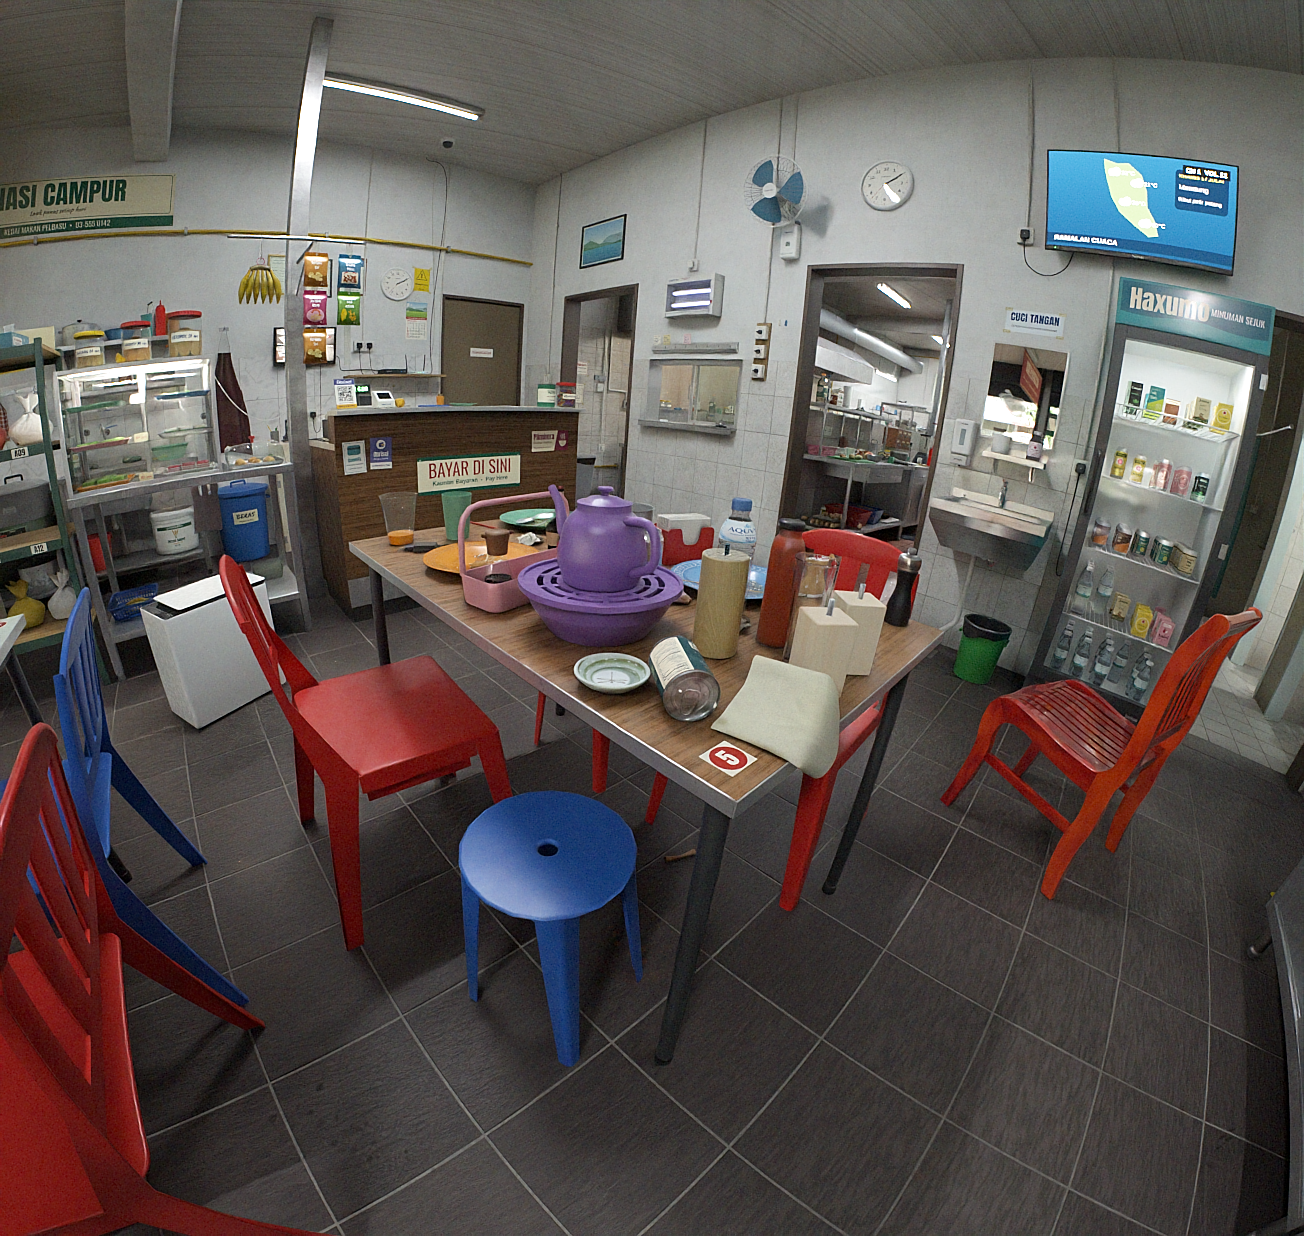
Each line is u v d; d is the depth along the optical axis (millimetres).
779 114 2460
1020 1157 589
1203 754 1820
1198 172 1111
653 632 847
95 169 1781
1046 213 1698
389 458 2385
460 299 4218
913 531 6233
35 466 2308
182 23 1127
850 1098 758
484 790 1536
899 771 1743
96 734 669
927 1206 546
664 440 3954
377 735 1035
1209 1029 706
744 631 877
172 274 2530
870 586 1328
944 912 1174
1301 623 1978
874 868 1328
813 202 2582
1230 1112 507
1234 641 966
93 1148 202
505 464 2861
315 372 3610
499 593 855
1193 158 1159
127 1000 701
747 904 1217
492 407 2612
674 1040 793
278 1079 677
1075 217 1613
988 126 1754
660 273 3526
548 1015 915
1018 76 1520
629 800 1555
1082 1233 421
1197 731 2018
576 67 2237
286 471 2078
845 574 1371
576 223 3953
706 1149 681
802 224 2683
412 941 1031
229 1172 491
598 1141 688
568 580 780
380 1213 511
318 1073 711
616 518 743
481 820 833
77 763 539
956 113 1826
